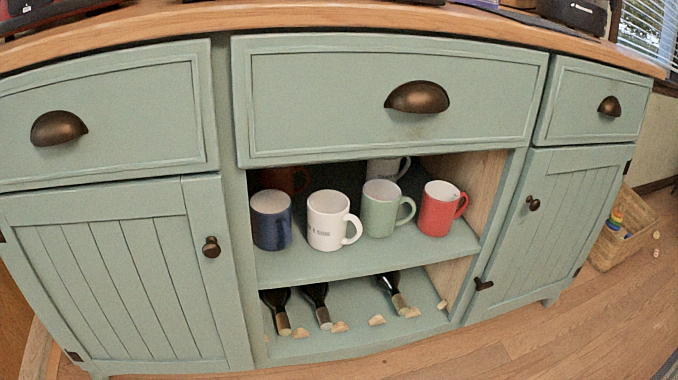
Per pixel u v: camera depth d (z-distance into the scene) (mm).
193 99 429
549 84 538
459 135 543
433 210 740
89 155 430
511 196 678
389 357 971
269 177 812
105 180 455
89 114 402
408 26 428
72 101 386
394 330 875
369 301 958
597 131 620
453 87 496
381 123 504
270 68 431
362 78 463
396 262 711
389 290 973
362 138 510
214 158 478
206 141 462
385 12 413
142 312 615
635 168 1534
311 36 421
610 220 1415
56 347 853
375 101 484
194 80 414
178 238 542
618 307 1022
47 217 459
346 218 694
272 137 480
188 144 459
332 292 984
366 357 973
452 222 771
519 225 702
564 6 685
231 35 412
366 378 912
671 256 1210
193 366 727
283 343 837
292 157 502
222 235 546
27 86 352
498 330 1027
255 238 723
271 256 716
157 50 386
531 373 869
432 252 735
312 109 472
